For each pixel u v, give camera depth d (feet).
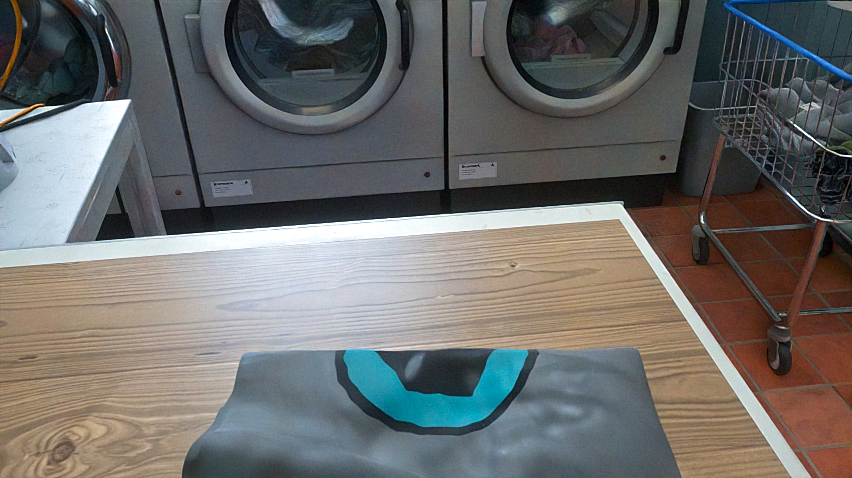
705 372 1.152
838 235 6.049
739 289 6.004
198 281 1.403
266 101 5.950
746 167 7.197
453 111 6.311
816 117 5.084
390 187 6.655
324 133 6.158
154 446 1.047
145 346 1.240
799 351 5.338
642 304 1.307
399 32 5.730
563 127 6.514
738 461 0.999
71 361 1.211
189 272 1.431
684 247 6.567
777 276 6.147
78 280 1.416
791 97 5.190
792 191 7.176
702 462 0.999
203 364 1.197
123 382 1.164
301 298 1.348
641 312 1.287
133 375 1.178
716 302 5.868
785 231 6.762
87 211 2.605
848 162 4.603
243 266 1.444
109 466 1.018
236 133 6.196
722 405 1.090
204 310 1.323
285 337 1.252
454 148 6.505
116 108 3.350
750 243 6.602
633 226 1.557
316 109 6.066
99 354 1.225
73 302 1.354
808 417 4.776
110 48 5.553
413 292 1.355
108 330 1.280
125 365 1.199
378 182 6.613
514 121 6.428
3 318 1.317
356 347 1.224
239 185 6.470
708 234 6.051
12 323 1.304
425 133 6.394
